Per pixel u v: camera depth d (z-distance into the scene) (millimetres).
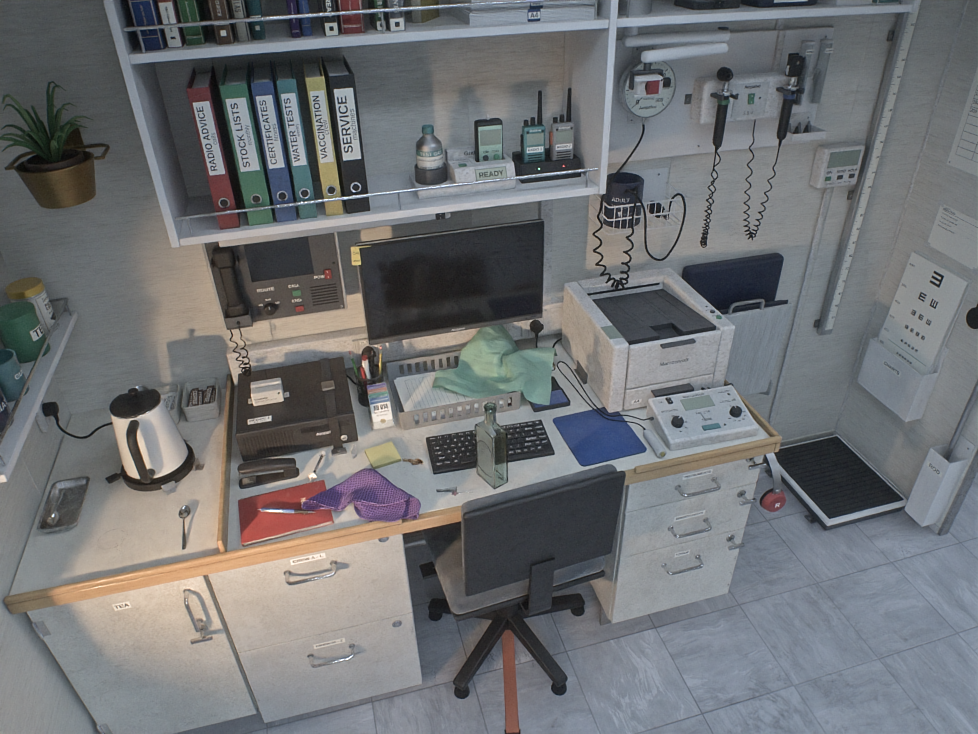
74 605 1559
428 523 1670
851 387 2860
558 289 2251
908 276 2441
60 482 1760
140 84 1433
